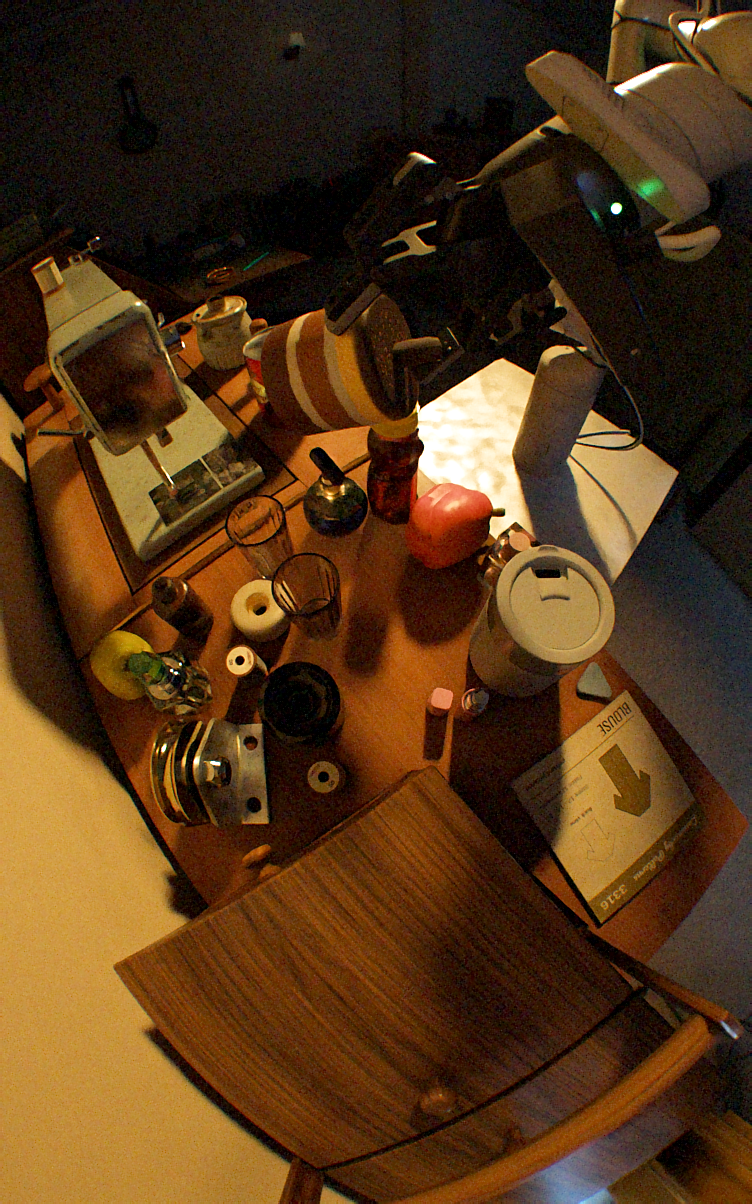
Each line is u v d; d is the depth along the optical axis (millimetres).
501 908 135
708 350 814
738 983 640
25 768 219
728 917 769
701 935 760
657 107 61
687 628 1184
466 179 1124
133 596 409
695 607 1215
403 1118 86
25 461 553
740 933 732
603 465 646
